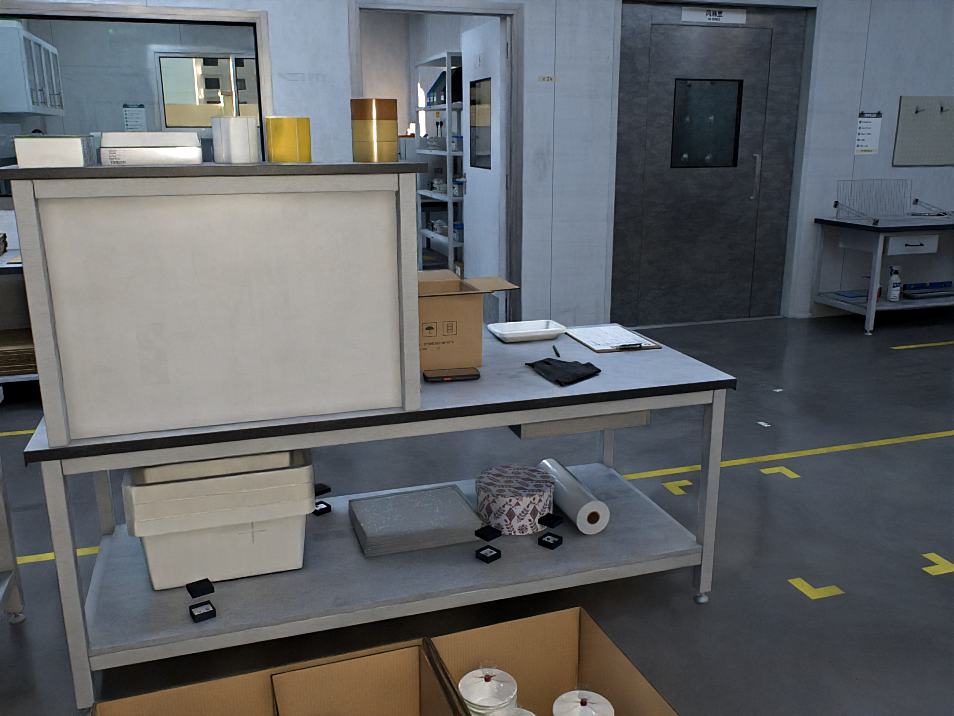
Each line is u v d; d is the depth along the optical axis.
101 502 2.585
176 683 2.176
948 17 6.199
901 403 4.400
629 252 5.982
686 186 5.996
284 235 1.940
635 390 2.279
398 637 2.372
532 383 2.328
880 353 5.390
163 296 1.891
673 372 2.431
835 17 5.913
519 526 2.556
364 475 3.492
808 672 2.215
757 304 6.424
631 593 2.595
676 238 6.074
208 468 2.473
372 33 9.261
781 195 6.251
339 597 2.223
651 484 3.397
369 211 1.986
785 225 6.326
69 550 1.926
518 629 1.818
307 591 2.252
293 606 2.181
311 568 2.371
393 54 9.383
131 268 1.857
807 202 6.218
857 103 6.141
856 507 3.185
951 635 2.376
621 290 6.037
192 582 2.134
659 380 2.353
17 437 3.937
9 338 4.463
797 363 5.162
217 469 2.481
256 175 1.854
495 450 3.763
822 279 6.430
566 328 2.977
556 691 1.893
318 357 2.035
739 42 5.848
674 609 2.508
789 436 3.928
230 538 2.265
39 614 2.489
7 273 4.050
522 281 5.677
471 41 5.971
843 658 2.273
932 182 6.524
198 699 1.611
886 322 6.263
